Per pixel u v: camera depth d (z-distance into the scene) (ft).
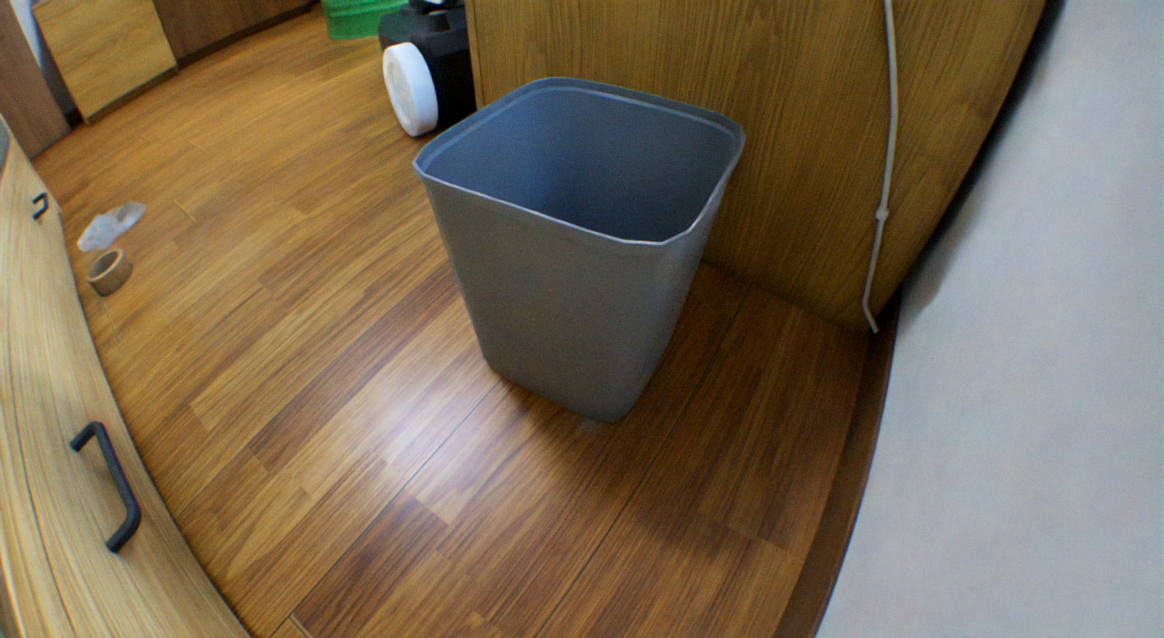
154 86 5.224
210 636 0.815
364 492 1.427
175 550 1.039
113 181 3.119
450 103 2.826
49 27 3.233
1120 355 0.361
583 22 1.624
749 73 1.407
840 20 1.098
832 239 1.633
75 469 0.811
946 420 0.857
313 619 1.141
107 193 2.973
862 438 1.333
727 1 1.269
